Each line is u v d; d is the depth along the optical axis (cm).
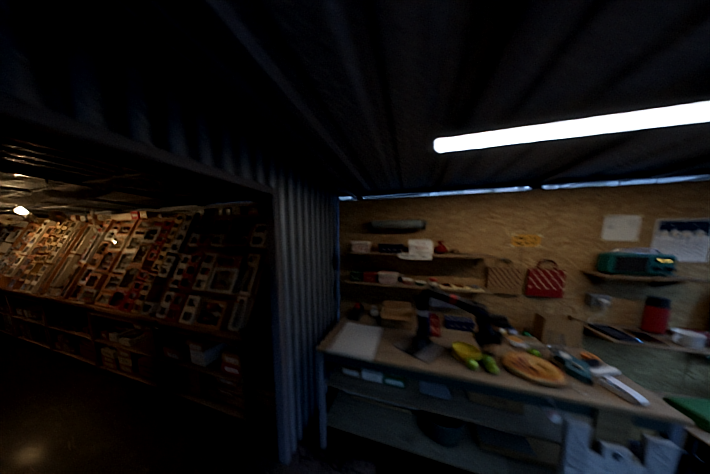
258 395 126.6
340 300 167.7
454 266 137.3
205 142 58.3
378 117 64.4
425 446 105.0
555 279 118.2
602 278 109.7
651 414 67.1
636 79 47.0
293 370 112.0
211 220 179.9
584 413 74.2
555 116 63.1
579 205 113.2
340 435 123.9
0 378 172.6
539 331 113.9
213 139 62.1
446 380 88.4
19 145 84.2
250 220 165.7
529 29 33.4
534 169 108.9
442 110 60.7
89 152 87.6
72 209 263.9
